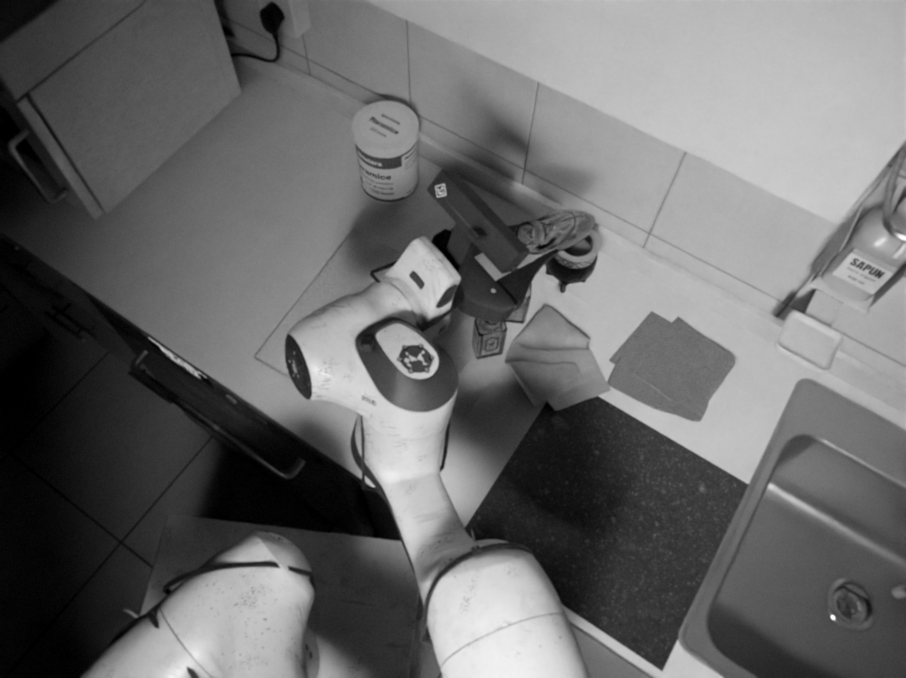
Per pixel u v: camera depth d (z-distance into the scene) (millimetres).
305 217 1342
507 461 1127
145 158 1333
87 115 1172
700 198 1102
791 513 1294
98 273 1277
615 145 1120
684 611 1025
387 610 1024
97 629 1828
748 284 1184
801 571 1248
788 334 1010
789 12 474
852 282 937
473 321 1243
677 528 1081
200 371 1206
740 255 1144
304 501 1950
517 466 1122
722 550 1065
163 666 635
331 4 1250
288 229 1329
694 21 519
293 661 646
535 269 882
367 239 1308
